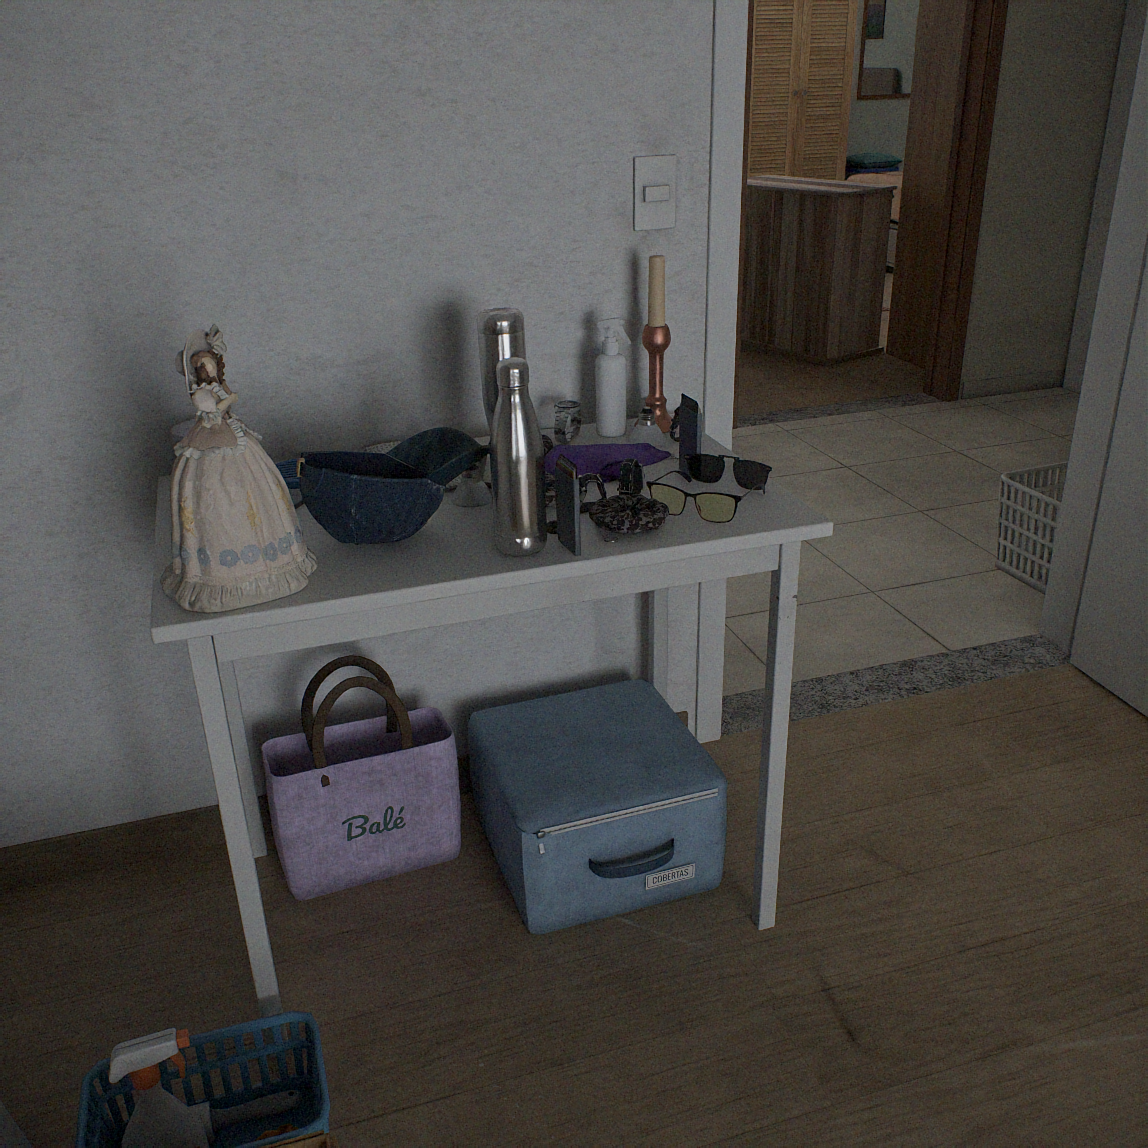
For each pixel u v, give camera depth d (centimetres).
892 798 216.7
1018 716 241.9
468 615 144.5
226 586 131.7
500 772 189.1
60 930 189.5
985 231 430.7
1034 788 218.4
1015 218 432.5
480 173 175.7
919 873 196.8
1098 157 432.9
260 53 159.6
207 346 130.4
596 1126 152.1
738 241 192.5
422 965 180.0
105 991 176.7
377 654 204.5
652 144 182.2
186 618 131.3
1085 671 255.9
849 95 795.0
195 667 135.3
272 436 182.4
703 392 203.4
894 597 295.7
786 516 155.1
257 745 204.5
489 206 178.2
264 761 187.6
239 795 144.3
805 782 222.2
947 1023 166.5
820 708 246.9
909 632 277.8
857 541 329.8
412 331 182.5
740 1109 154.0
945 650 269.1
